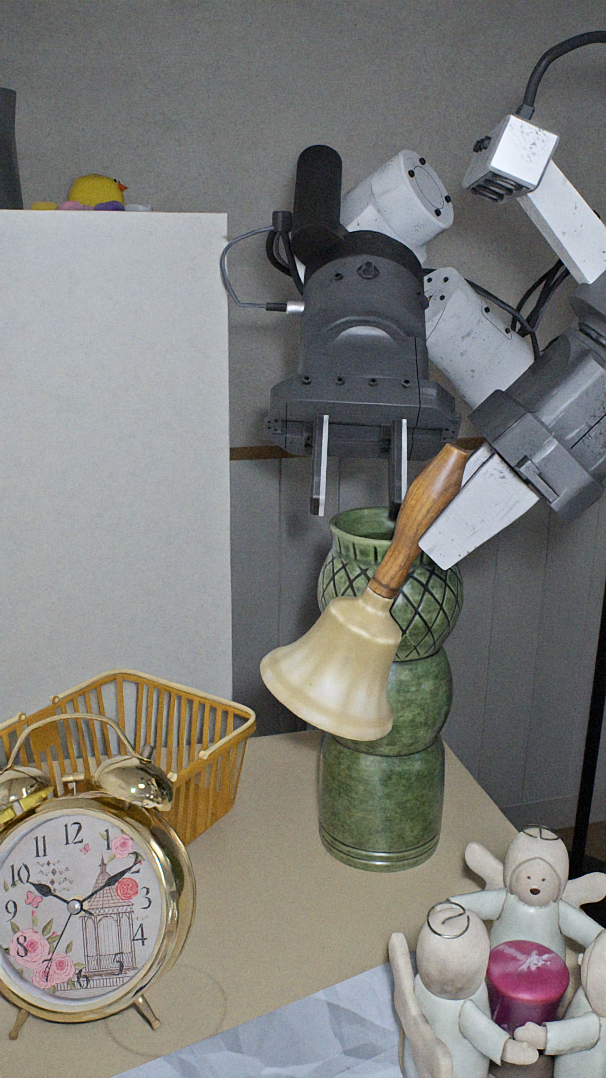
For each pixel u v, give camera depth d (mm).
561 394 421
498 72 1452
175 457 725
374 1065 451
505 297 1568
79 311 674
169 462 725
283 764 729
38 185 1325
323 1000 493
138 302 683
